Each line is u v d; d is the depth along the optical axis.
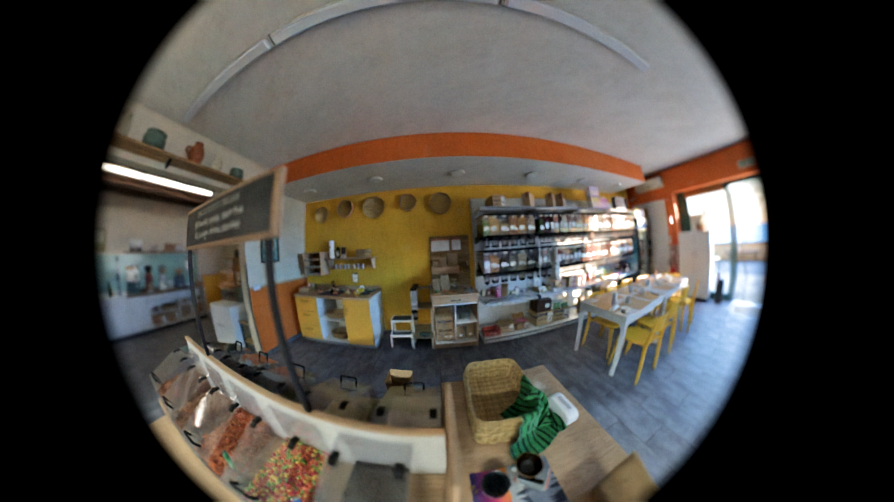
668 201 1.582
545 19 0.390
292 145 1.589
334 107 1.217
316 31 0.450
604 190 2.654
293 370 0.281
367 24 0.511
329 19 0.378
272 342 1.728
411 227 2.873
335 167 1.895
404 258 2.858
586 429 0.243
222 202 0.292
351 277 2.868
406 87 1.141
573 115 1.257
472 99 1.308
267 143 1.368
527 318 2.592
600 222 2.306
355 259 2.876
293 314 2.345
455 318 2.270
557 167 1.976
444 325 2.347
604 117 1.102
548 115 1.371
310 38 0.482
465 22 0.542
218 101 0.517
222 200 0.292
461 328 2.371
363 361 1.922
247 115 0.851
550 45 0.575
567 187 2.762
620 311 1.044
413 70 0.961
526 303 2.714
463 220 2.858
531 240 2.755
